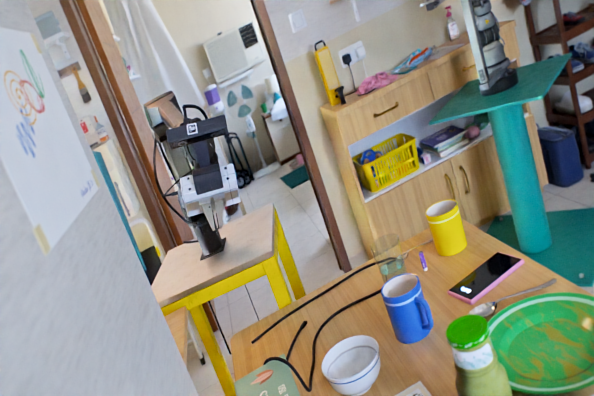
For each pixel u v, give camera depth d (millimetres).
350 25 2946
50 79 760
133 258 858
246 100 6511
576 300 933
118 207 939
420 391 932
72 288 557
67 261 571
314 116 3005
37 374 421
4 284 421
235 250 1537
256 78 6483
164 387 762
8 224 466
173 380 826
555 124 3296
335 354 1051
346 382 953
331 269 3381
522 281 1081
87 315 571
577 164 2954
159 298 1464
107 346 597
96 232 712
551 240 2559
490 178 2913
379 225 2844
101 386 538
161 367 786
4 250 442
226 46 6266
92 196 753
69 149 726
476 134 2901
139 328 747
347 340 1056
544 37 3014
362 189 2988
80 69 2728
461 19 3057
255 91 6511
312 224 4223
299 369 1150
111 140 2763
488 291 1096
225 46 6264
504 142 2428
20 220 493
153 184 3065
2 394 364
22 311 434
